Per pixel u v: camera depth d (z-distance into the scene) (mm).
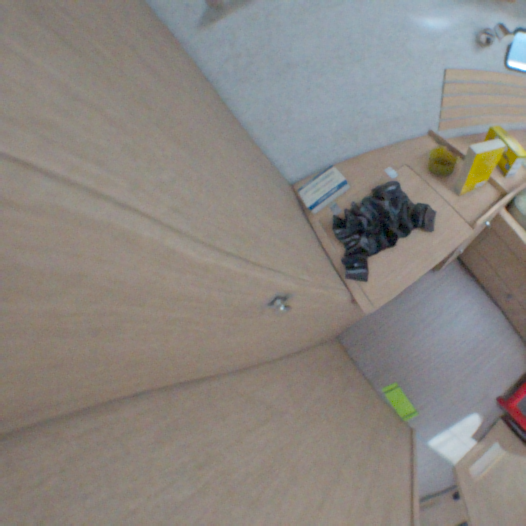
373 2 130
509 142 487
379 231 460
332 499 148
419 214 451
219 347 165
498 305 1093
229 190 148
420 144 592
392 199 480
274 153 425
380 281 442
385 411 832
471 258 1029
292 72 235
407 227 442
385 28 204
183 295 74
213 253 91
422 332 1080
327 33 177
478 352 1008
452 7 153
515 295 805
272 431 241
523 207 533
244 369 332
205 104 111
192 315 92
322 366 723
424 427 847
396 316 1123
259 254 159
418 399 929
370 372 1007
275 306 193
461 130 641
